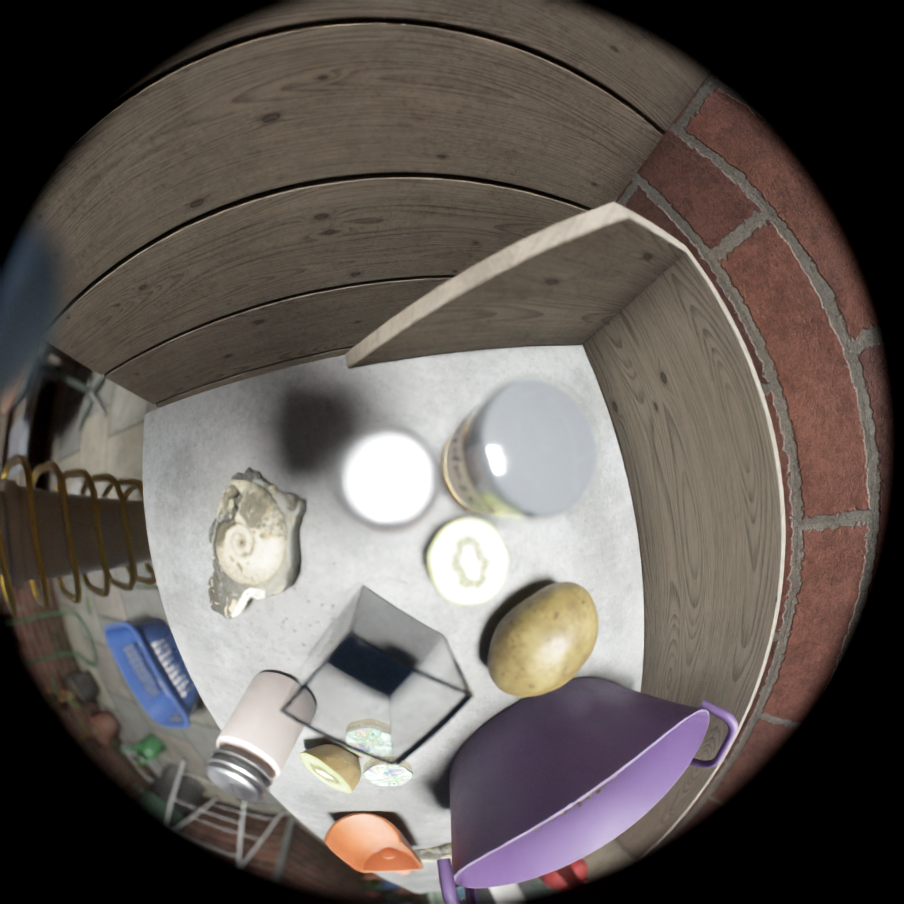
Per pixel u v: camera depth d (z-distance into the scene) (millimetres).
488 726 145
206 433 175
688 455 154
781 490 71
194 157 55
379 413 203
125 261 86
